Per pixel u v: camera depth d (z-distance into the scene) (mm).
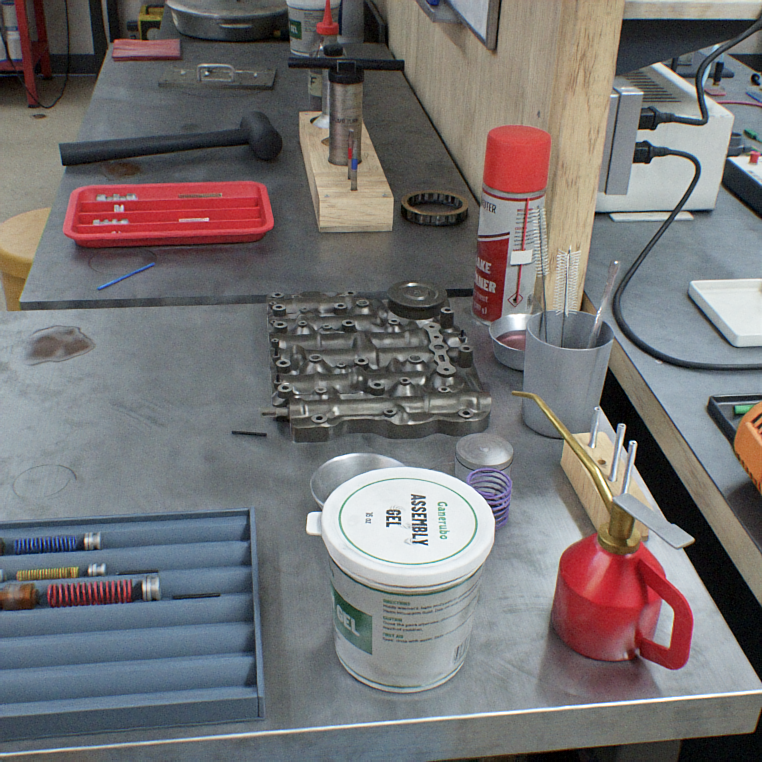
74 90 5005
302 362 990
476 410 940
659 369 1052
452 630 658
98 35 4437
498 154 1031
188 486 861
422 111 1789
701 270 1262
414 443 925
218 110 1756
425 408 938
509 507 850
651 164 1374
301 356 990
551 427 930
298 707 665
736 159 1509
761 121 1802
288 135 1654
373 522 657
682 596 659
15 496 842
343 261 1251
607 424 961
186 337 1078
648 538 822
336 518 660
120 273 1203
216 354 1049
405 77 2046
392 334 1038
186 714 643
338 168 1398
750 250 1319
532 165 1030
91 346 1055
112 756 639
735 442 870
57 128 4504
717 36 1247
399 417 923
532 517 840
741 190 1472
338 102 1365
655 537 823
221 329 1095
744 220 1405
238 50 2110
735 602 1022
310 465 891
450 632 658
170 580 742
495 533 821
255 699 645
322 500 840
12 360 1027
